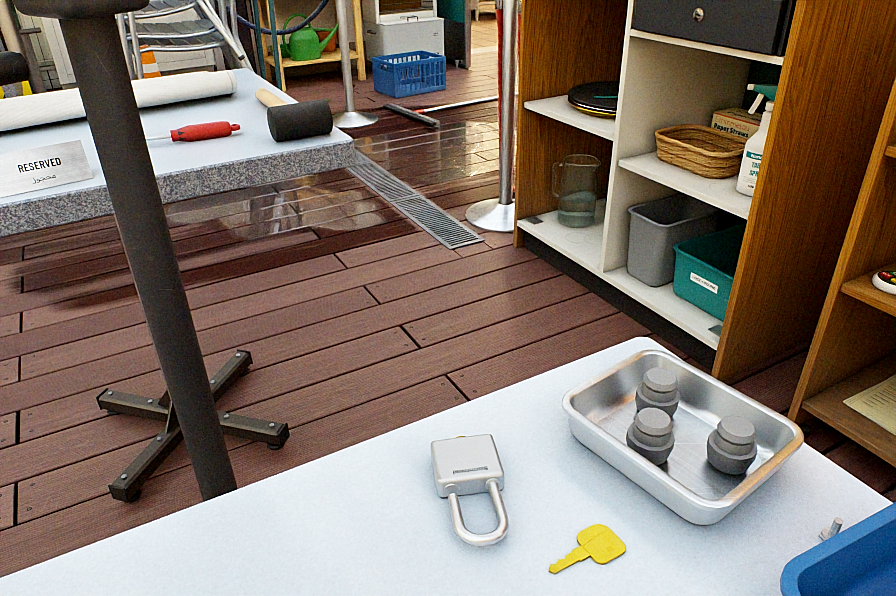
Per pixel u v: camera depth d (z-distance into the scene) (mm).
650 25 1503
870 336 1453
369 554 367
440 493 398
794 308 1671
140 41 2925
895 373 1500
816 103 1333
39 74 2789
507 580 351
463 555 366
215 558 367
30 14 512
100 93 543
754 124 1732
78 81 541
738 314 1548
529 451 435
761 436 425
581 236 2144
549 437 446
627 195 1831
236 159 972
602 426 448
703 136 1876
